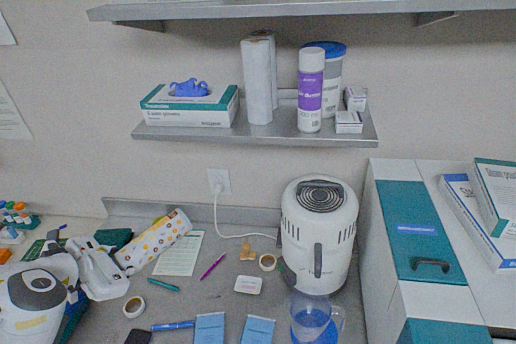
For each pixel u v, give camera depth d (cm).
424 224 71.3
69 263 65.8
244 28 82.0
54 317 54.4
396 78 83.8
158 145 110.1
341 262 89.4
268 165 108.0
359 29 78.0
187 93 79.7
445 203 76.8
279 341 88.7
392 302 63.9
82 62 95.1
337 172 105.4
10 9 88.6
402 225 71.3
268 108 76.8
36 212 145.1
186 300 100.7
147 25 77.0
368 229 91.8
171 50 88.6
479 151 93.0
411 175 86.4
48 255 65.2
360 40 79.5
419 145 94.8
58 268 63.6
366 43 79.7
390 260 66.7
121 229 122.6
